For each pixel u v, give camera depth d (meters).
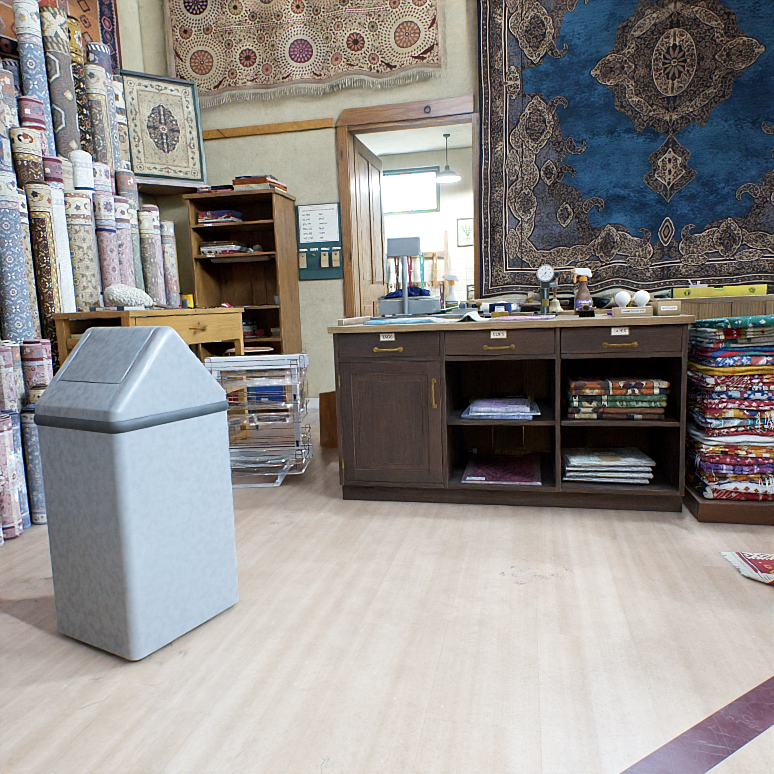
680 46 4.480
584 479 2.670
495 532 2.416
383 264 6.364
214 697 1.461
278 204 4.921
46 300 3.163
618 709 1.370
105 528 1.585
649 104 4.587
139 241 3.970
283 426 4.735
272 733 1.331
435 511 2.681
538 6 4.638
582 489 2.611
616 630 1.687
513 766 1.215
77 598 1.690
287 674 1.537
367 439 2.789
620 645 1.615
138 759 1.275
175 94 5.171
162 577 1.646
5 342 2.755
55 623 1.845
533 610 1.806
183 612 1.710
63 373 1.709
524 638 1.660
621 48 4.549
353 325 2.782
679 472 2.520
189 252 5.566
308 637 1.702
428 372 2.686
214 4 5.168
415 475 2.761
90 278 3.428
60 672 1.594
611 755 1.237
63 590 1.721
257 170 5.331
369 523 2.564
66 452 1.632
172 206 5.543
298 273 5.373
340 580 2.044
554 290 3.244
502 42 4.717
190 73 5.287
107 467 1.549
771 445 2.401
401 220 9.045
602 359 3.128
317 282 5.347
